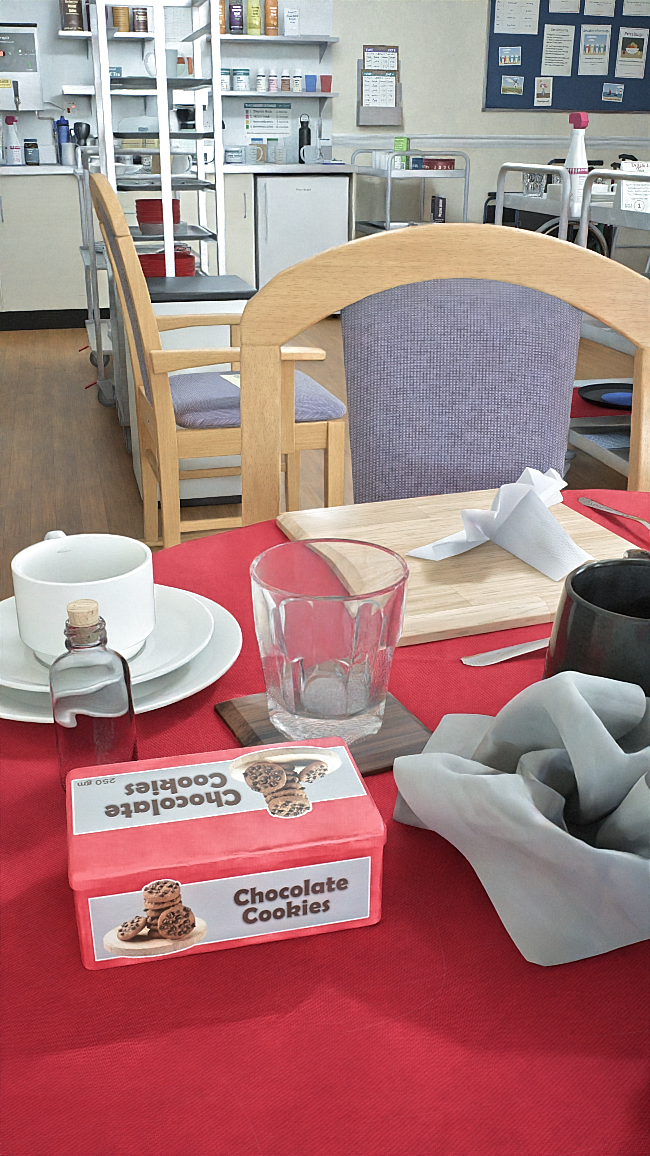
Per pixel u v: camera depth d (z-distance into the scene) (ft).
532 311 3.460
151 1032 1.281
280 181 19.978
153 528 9.572
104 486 11.254
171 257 11.485
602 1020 1.302
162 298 9.747
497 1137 1.148
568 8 21.816
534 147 22.781
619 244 24.130
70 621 1.635
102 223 8.453
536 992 1.345
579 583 1.863
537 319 3.461
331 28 20.917
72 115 20.309
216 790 1.477
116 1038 1.272
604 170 9.435
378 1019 1.303
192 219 19.831
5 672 2.005
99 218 8.394
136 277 7.392
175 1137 1.146
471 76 21.925
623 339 9.521
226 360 7.648
